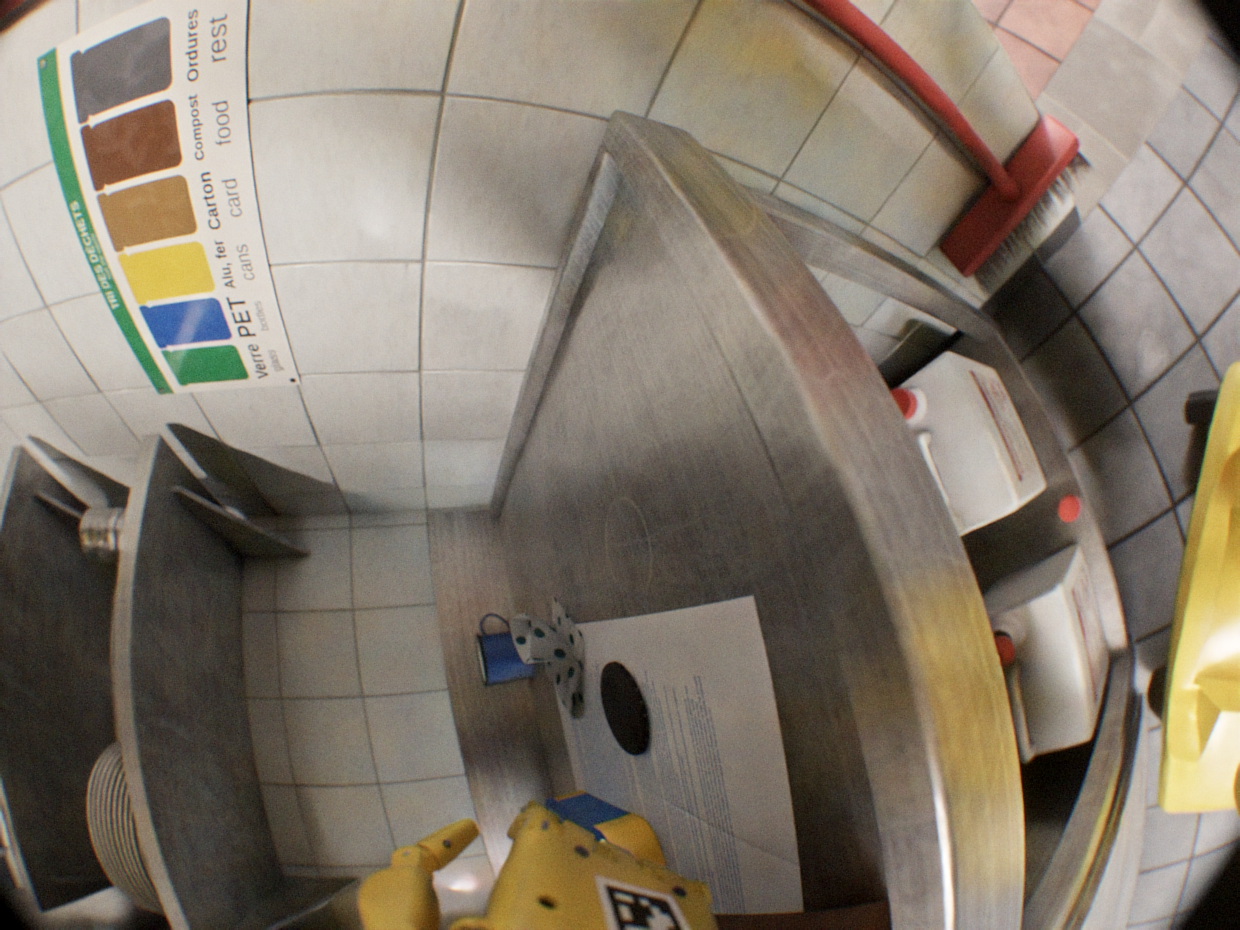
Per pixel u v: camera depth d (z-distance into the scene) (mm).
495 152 273
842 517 119
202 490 469
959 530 446
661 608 262
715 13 195
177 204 192
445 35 182
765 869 151
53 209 108
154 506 334
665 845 250
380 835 459
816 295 176
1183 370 238
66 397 255
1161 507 294
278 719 497
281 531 660
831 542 123
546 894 75
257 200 231
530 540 581
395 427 543
